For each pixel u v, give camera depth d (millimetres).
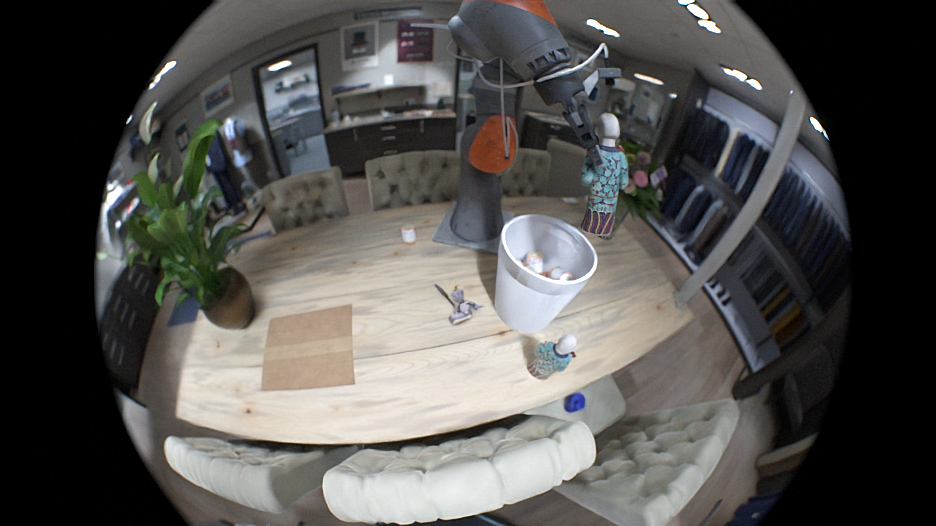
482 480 252
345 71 1874
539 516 733
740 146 990
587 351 645
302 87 3964
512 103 565
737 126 1061
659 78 1889
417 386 548
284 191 878
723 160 1289
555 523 690
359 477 246
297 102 4255
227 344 493
